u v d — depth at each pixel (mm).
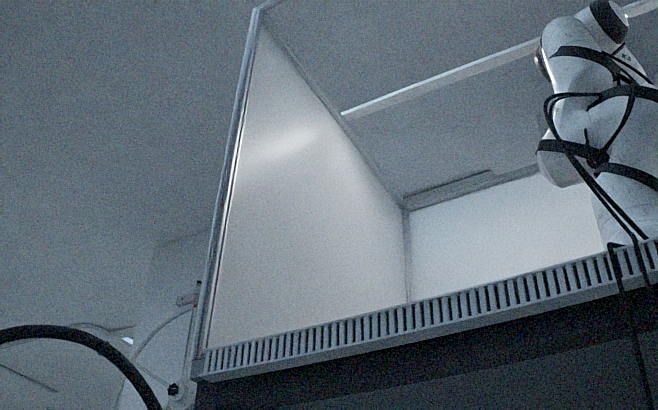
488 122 2872
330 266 1539
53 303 4482
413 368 771
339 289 1548
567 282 689
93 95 2788
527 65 2589
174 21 2456
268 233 1308
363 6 2385
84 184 3319
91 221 3601
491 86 2693
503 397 981
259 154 1373
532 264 1846
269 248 1293
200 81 2715
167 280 3547
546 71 1238
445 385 937
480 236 2005
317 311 1406
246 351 876
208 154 3102
